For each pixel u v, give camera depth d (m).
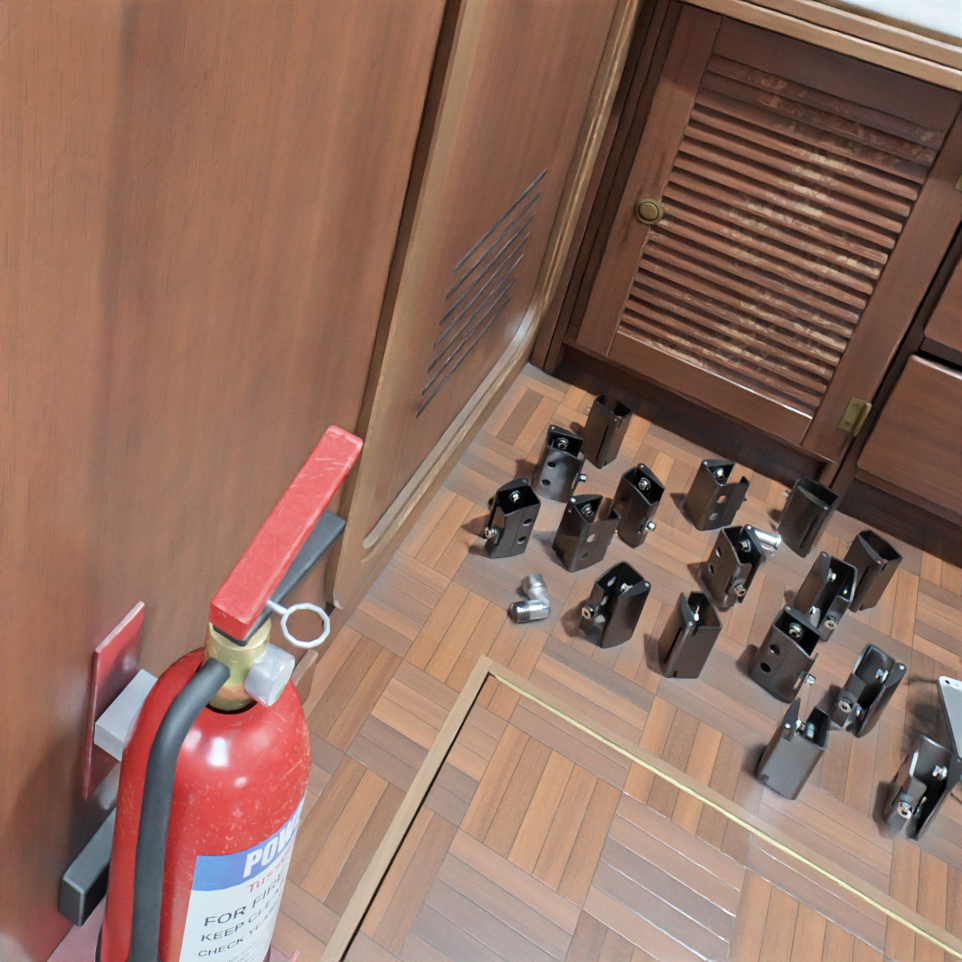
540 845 1.013
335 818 1.002
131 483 0.597
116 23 0.435
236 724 0.602
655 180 1.390
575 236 1.495
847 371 1.361
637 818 1.051
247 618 0.568
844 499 1.475
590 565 1.298
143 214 0.506
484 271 1.172
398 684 1.127
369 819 1.007
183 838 0.597
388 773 1.046
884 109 1.232
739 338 1.416
